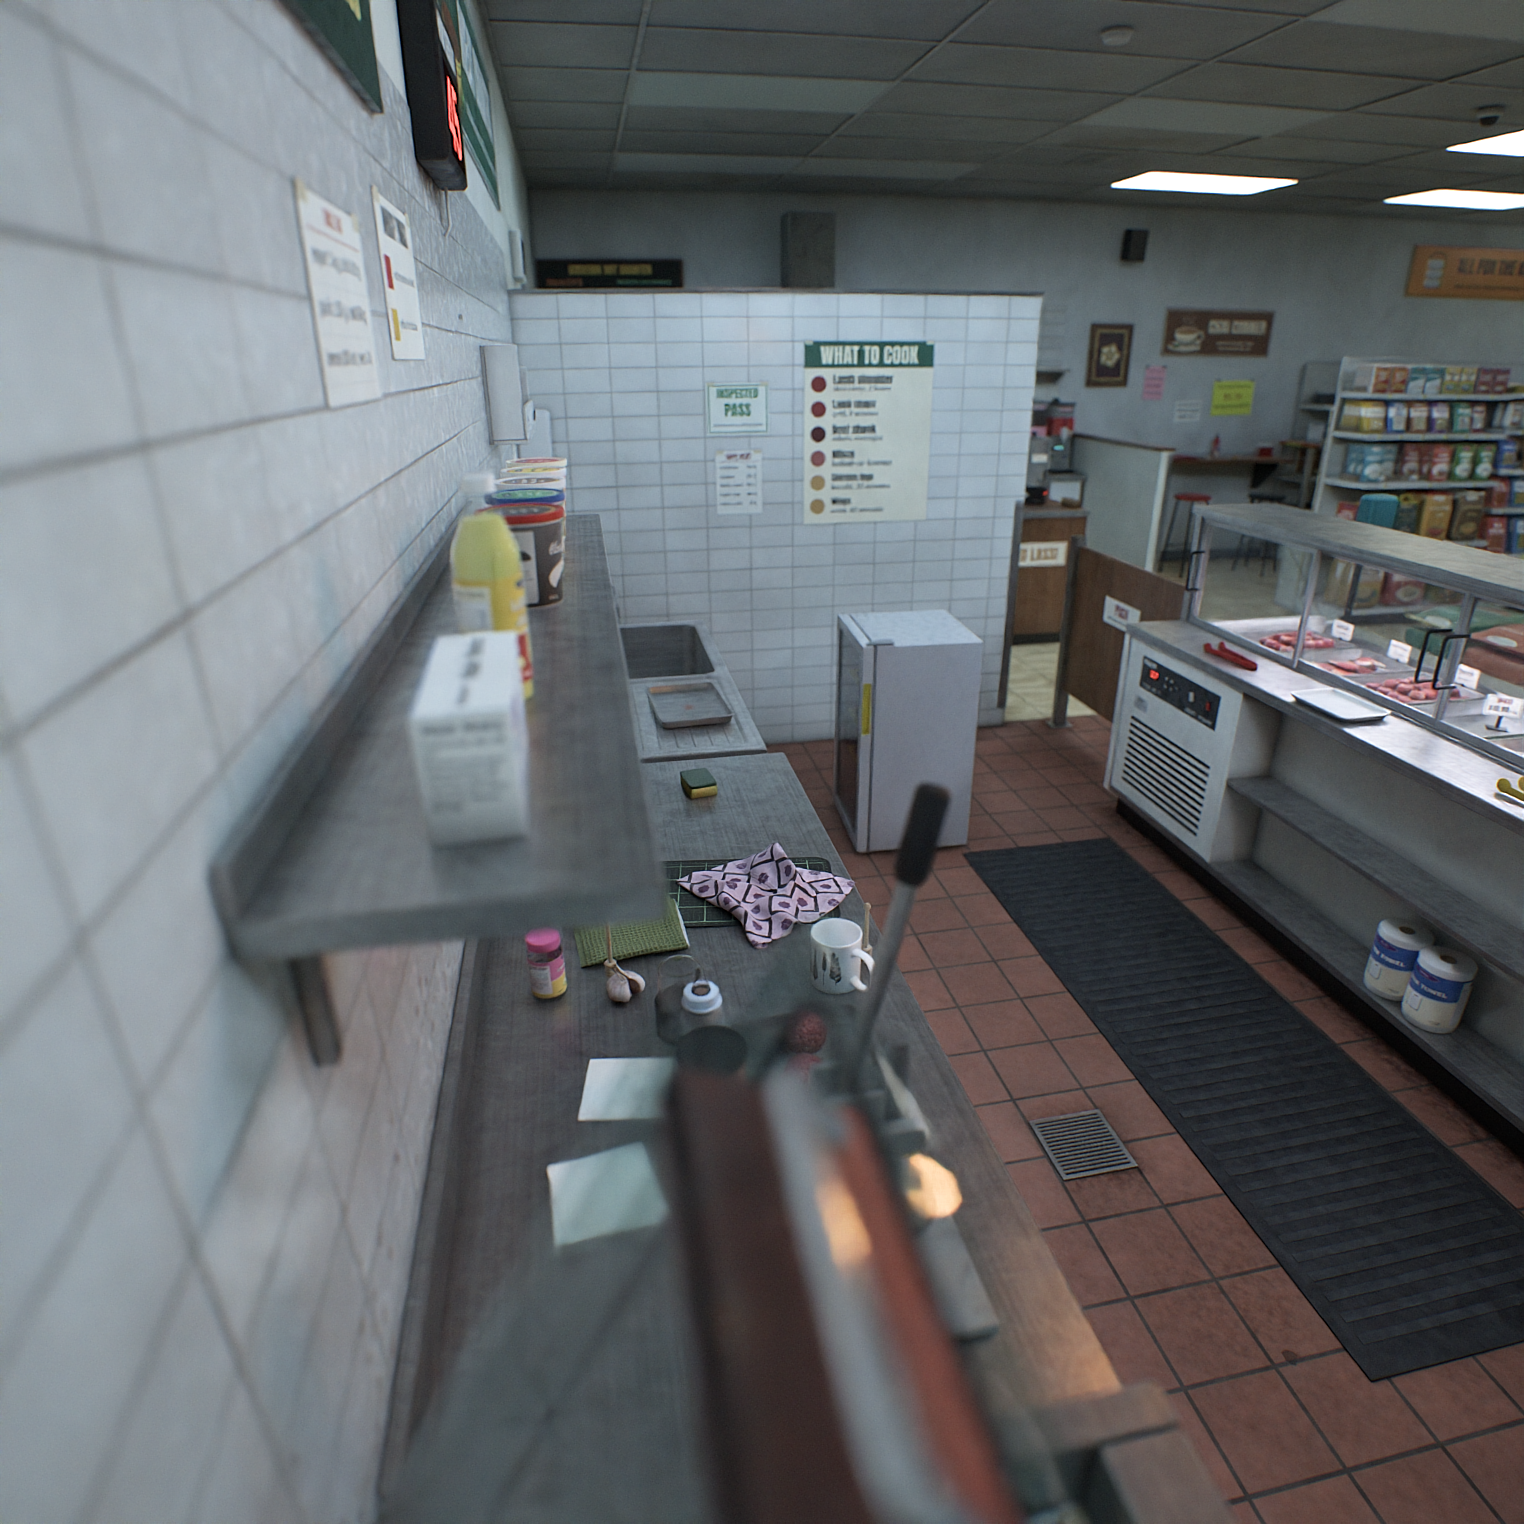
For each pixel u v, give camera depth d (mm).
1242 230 7925
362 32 1128
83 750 433
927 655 3461
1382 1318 1889
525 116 4848
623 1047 1389
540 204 6906
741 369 4102
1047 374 8102
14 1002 366
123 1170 433
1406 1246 2045
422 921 600
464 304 2194
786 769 2315
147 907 482
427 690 677
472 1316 987
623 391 4048
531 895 609
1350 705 2863
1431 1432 1680
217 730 594
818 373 4166
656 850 664
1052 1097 2513
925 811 787
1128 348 8132
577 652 1102
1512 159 5698
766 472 4296
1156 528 7013
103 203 485
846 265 7468
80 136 464
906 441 4355
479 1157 1193
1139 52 3842
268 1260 593
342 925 590
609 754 821
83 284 460
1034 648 6342
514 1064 1354
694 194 7071
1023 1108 2478
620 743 844
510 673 710
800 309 4050
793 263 7028
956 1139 1217
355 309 1053
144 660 502
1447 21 3374
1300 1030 2733
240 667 642
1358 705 2855
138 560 503
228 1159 550
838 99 4574
